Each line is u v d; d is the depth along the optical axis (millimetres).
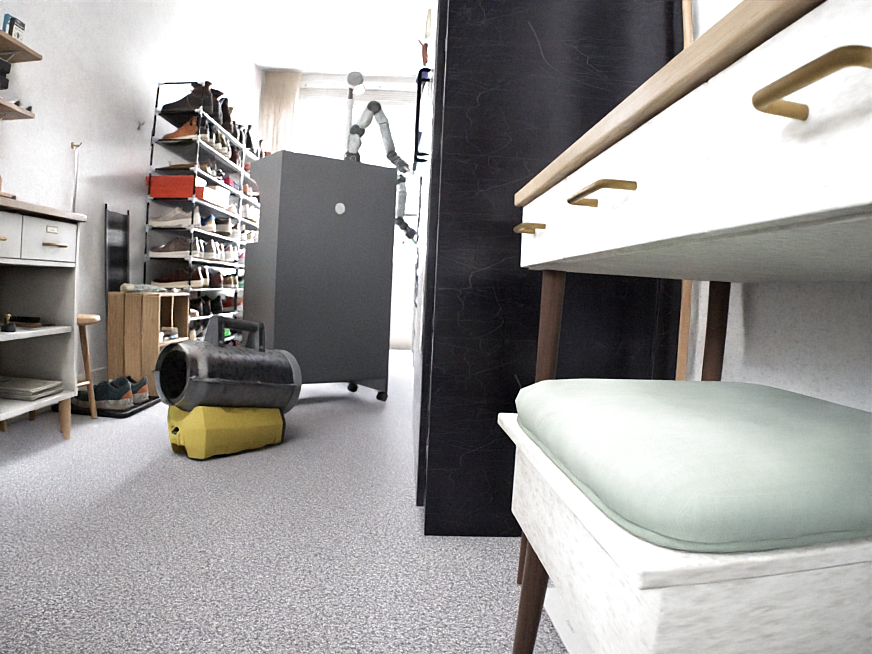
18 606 882
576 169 776
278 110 5594
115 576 1058
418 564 1255
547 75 1355
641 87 499
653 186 506
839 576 341
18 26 1768
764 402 570
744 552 331
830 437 400
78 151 2512
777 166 315
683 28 1306
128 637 860
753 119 339
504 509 1419
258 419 2041
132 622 907
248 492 1635
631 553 336
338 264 2877
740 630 337
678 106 451
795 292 969
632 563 327
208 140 3314
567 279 1389
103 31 2568
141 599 989
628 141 568
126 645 836
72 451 1835
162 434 2175
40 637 807
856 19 236
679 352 1349
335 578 1165
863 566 342
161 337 2897
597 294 1394
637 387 637
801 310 950
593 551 452
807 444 382
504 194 1370
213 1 4050
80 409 2346
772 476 343
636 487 364
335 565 1225
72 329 1969
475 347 1390
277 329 2718
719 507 327
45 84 2160
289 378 2152
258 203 4740
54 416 2276
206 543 1271
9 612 857
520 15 1343
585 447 451
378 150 5793
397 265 5921
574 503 440
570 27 1349
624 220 579
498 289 1384
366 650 912
